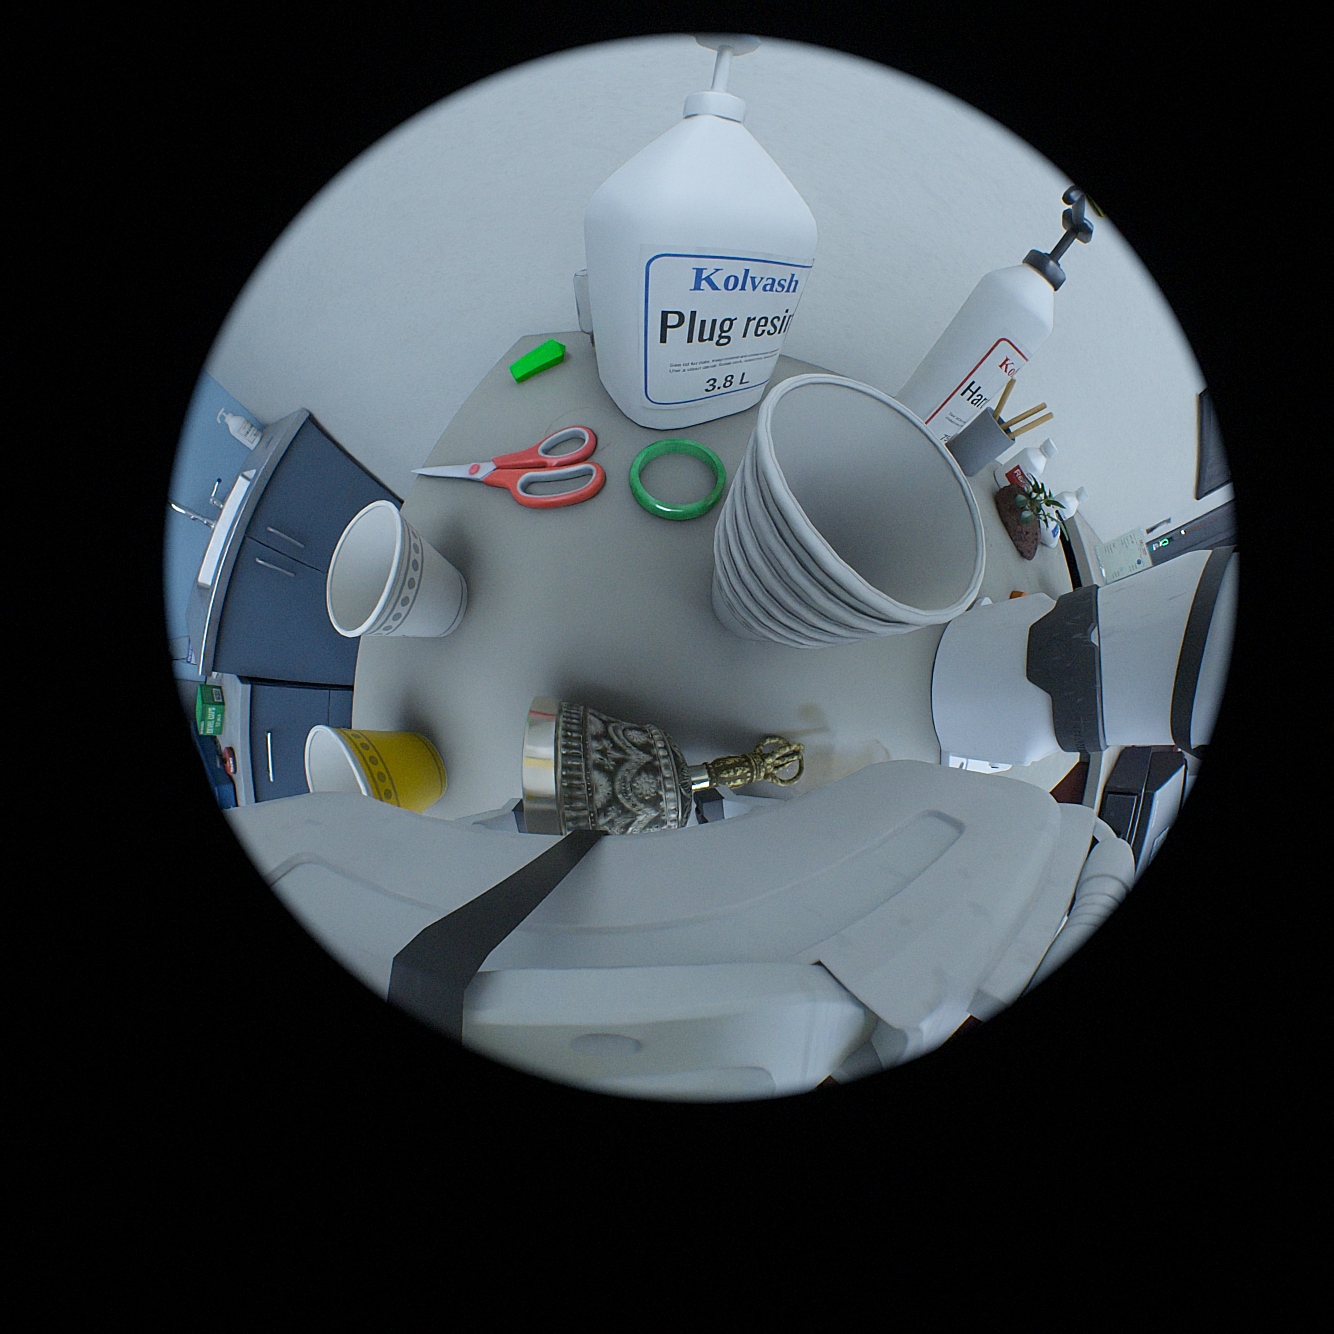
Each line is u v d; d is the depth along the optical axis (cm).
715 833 5.5
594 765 8.6
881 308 20.7
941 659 18.3
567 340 26.7
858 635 6.8
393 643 13.8
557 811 6.6
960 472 6.6
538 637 16.2
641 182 5.4
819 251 16.5
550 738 8.5
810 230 8.7
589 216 8.2
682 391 18.5
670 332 13.6
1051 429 22.2
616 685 16.0
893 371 28.4
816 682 17.5
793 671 17.5
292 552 27.6
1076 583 48.1
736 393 21.1
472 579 16.7
